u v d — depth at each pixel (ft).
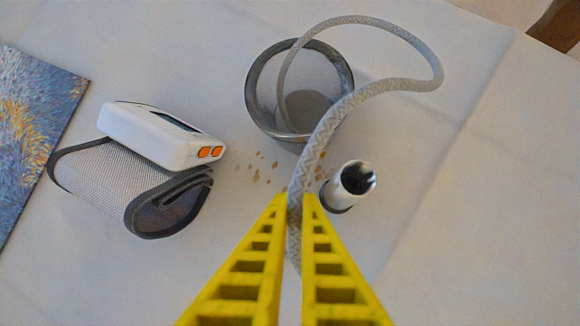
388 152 0.837
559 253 0.757
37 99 0.966
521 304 0.749
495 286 0.761
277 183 0.856
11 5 1.044
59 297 0.873
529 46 0.841
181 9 0.974
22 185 0.926
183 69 0.941
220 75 0.924
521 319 0.744
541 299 0.746
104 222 0.892
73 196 0.914
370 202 0.822
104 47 0.981
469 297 0.764
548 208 0.775
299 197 0.319
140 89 0.945
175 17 0.972
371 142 0.846
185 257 0.852
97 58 0.978
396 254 0.792
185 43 0.954
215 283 0.210
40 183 0.933
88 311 0.858
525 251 0.766
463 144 0.818
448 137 0.824
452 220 0.794
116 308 0.850
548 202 0.777
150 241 0.870
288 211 0.328
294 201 0.319
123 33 0.981
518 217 0.780
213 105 0.912
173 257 0.856
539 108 0.814
